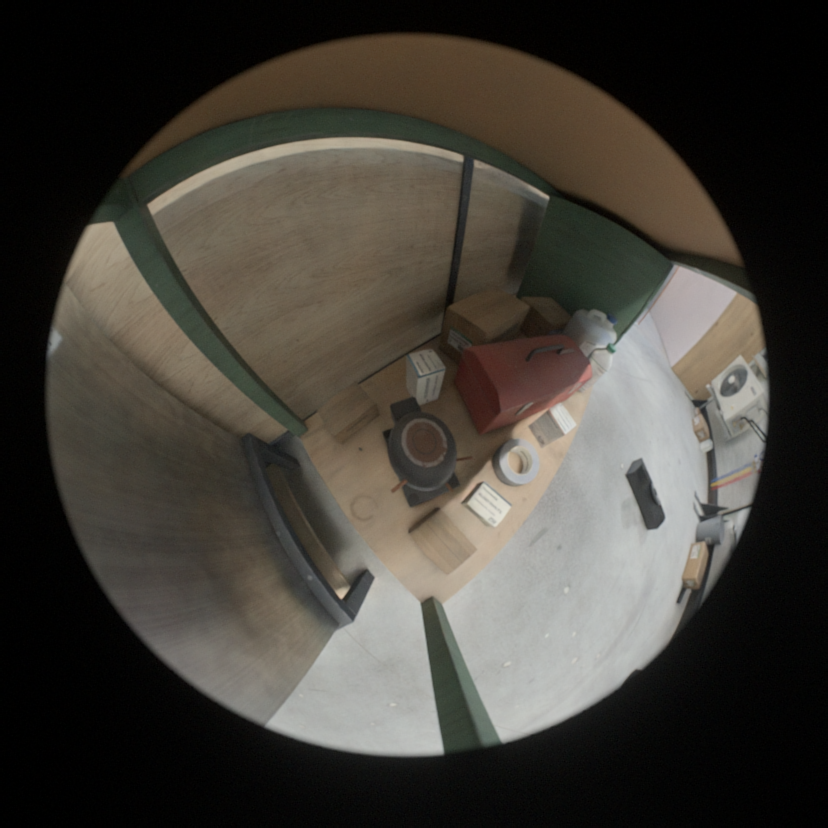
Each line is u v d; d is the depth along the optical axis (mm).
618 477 570
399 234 397
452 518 401
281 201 192
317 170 181
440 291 669
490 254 682
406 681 201
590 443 685
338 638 309
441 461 328
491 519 350
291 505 485
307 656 92
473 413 522
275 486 512
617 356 1046
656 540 311
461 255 589
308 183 193
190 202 84
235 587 116
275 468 545
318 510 580
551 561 440
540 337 514
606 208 276
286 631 114
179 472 156
